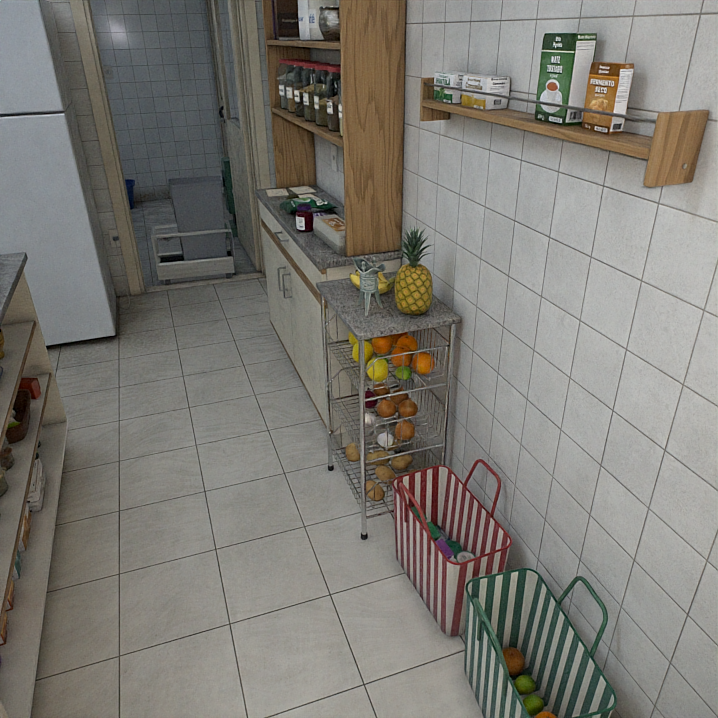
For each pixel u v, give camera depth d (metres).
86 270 3.422
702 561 1.147
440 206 1.929
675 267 1.090
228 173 5.257
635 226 1.164
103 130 3.788
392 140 2.090
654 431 1.208
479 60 1.576
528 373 1.608
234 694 1.702
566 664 1.533
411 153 2.068
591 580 1.497
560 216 1.372
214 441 2.755
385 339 2.149
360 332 1.812
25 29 2.849
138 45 6.053
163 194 6.757
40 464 2.291
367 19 1.892
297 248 2.546
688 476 1.144
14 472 1.970
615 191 1.198
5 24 2.816
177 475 2.548
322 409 2.618
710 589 1.140
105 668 1.779
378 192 2.158
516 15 1.399
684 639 1.227
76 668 1.781
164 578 2.069
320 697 1.690
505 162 1.543
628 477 1.304
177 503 2.397
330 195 3.069
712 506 1.102
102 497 2.436
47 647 1.844
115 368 3.372
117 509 2.373
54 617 1.938
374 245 2.246
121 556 2.159
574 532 1.532
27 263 3.305
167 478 2.532
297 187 3.221
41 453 2.472
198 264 4.476
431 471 2.048
